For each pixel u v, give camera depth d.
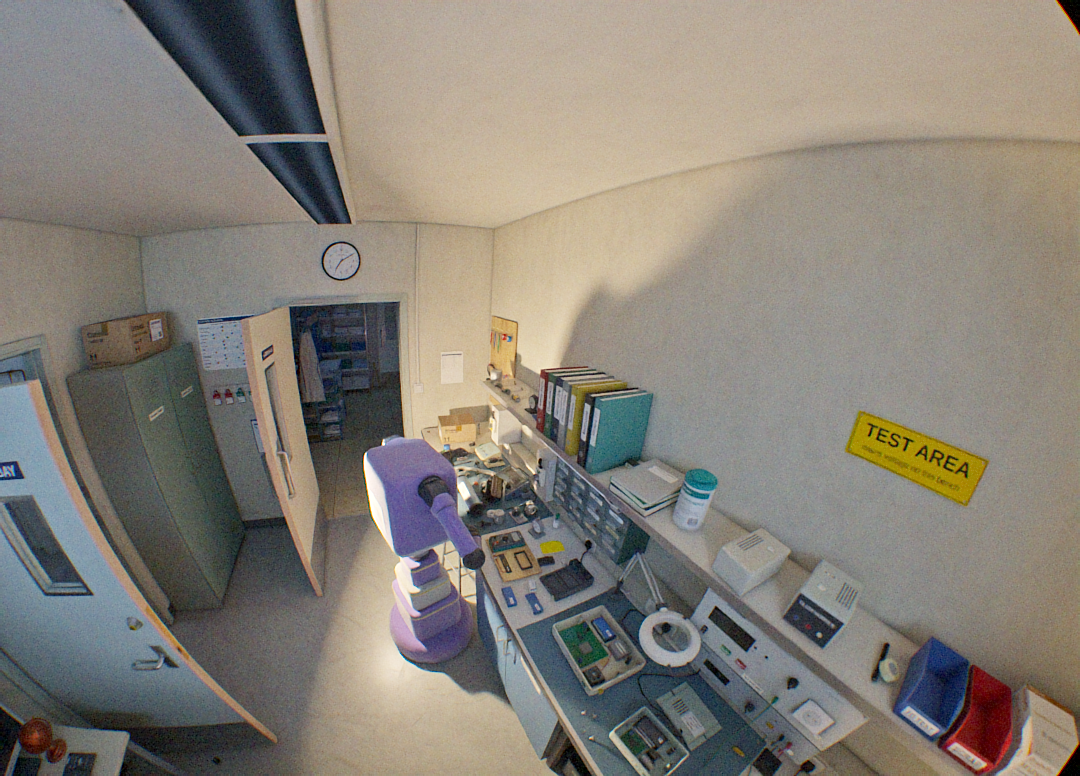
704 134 0.697
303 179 0.993
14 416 0.287
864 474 0.584
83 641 0.419
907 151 0.375
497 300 2.740
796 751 0.410
